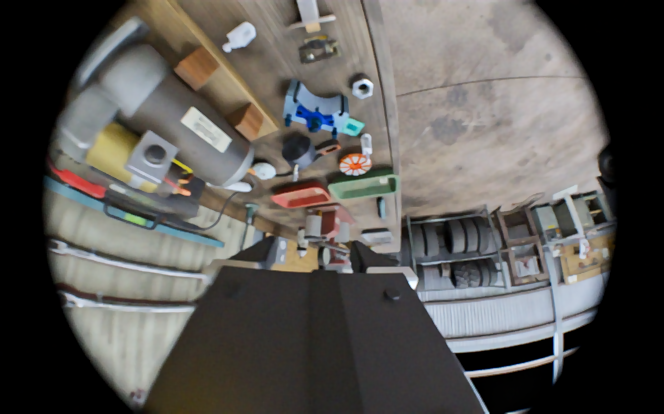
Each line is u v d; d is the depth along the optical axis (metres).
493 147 1.440
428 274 3.527
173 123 0.165
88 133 0.086
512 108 0.999
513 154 1.479
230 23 0.154
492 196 2.449
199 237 0.485
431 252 3.038
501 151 1.472
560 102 0.783
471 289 3.023
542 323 2.028
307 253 1.255
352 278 0.064
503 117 1.098
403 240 4.054
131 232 0.332
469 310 2.867
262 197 0.643
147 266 0.344
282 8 0.146
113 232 0.288
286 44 0.188
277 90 0.254
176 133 0.173
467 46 0.706
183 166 0.186
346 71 0.224
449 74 0.894
